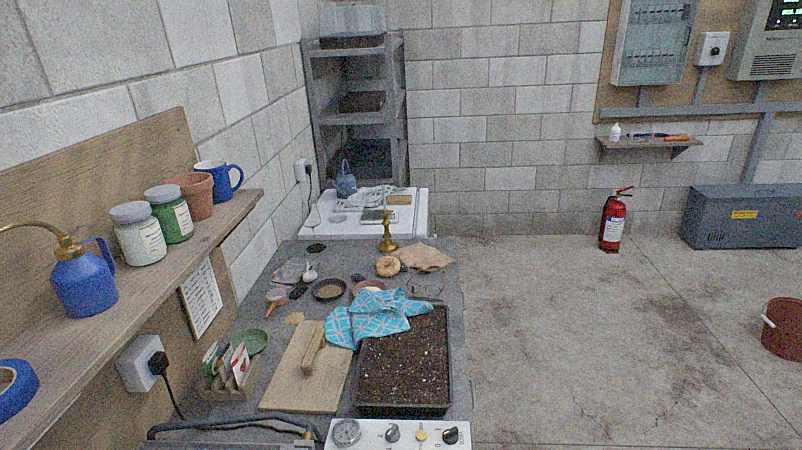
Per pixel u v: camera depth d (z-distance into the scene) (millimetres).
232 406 1058
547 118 3156
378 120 2264
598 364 2266
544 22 2880
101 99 865
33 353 623
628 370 2219
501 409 2041
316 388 1078
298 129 2095
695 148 3184
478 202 3487
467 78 3068
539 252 3326
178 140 1082
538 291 2871
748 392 2060
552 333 2497
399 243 1767
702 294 2757
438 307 1294
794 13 2631
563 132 3194
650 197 3375
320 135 2318
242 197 1137
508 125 3197
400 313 1252
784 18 2646
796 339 2151
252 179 1565
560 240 3479
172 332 1046
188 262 840
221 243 1224
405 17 2918
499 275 3066
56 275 665
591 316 2616
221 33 1353
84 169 792
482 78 3062
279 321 1347
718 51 2782
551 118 3155
